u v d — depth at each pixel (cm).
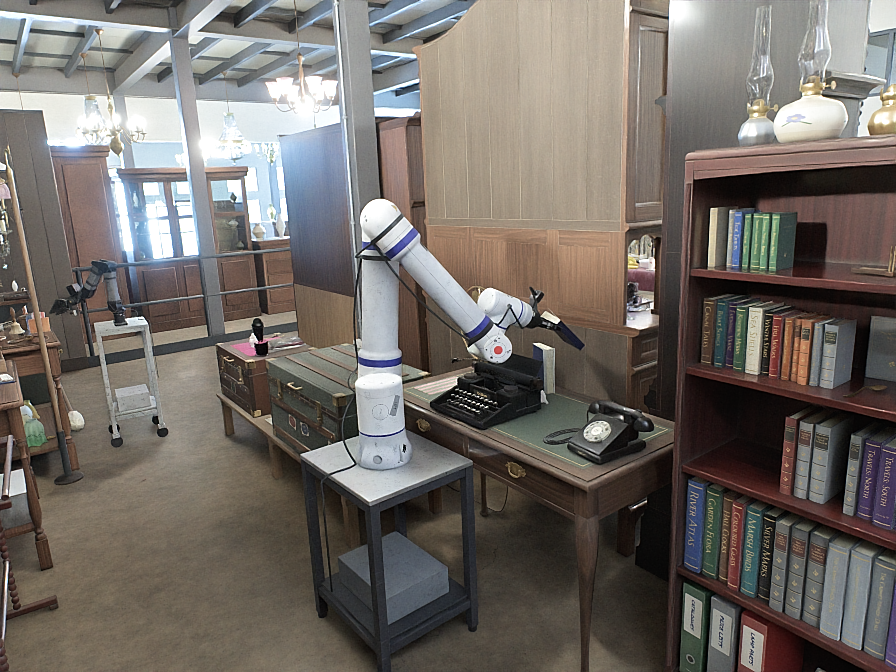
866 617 143.8
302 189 457.3
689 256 158.8
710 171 150.6
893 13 582.0
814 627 152.8
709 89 197.1
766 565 160.5
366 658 211.2
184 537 292.4
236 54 811.2
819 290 162.6
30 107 831.2
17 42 694.3
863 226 152.0
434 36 758.4
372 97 356.3
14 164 545.3
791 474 151.9
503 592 242.3
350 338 434.6
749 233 153.1
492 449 201.4
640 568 253.3
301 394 294.2
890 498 135.2
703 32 195.5
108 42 725.7
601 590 240.8
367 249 210.2
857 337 157.2
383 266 210.2
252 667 209.5
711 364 165.4
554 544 272.9
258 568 265.3
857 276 136.2
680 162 209.4
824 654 177.9
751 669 166.7
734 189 166.4
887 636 140.3
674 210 214.2
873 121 137.1
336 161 407.3
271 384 327.3
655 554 246.5
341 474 202.2
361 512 307.8
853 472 140.8
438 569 217.1
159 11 600.6
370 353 217.0
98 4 570.5
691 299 162.3
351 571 219.8
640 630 218.4
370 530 186.2
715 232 159.0
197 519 308.3
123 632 229.5
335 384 280.2
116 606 244.5
